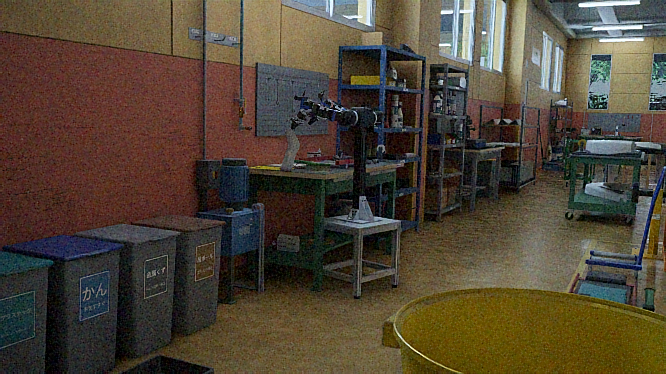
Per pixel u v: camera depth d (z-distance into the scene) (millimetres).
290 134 4157
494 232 6563
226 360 2977
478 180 9501
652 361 602
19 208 2825
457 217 7490
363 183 4221
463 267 4977
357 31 5843
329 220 4220
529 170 11082
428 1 6659
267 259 4363
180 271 3246
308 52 5054
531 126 10646
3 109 2716
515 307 681
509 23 11678
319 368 2914
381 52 5350
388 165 4998
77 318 2613
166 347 3118
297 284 4341
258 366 2917
